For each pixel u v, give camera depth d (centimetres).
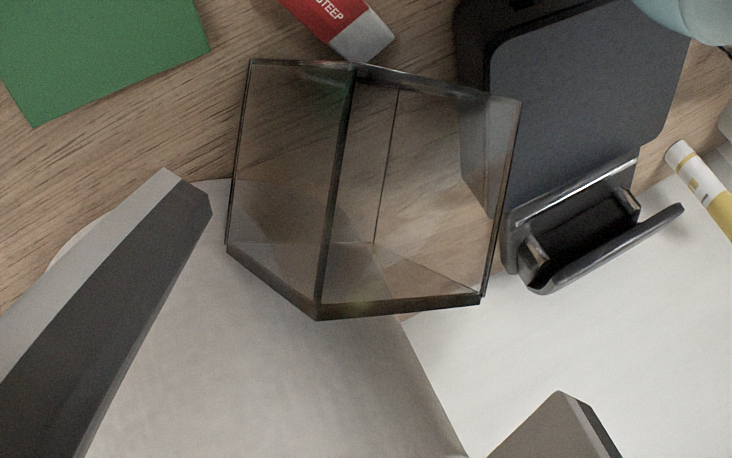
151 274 5.0
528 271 41.6
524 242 41.6
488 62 23.2
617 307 44.8
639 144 34.0
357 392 21.8
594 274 46.7
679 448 37.5
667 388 40.2
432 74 27.5
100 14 17.2
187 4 18.5
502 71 23.8
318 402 20.6
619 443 39.0
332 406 20.8
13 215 22.6
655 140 42.8
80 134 21.4
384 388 22.9
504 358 44.7
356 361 23.0
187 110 23.1
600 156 33.0
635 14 24.4
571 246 41.2
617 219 41.4
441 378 44.9
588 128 30.1
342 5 21.0
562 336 44.6
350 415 20.8
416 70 26.9
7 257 24.1
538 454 8.4
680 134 44.0
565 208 40.8
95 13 17.1
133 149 23.3
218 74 22.4
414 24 24.7
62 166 22.1
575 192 38.9
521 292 47.3
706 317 42.4
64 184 22.8
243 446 18.7
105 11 17.2
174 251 5.8
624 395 40.9
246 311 22.4
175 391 19.9
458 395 43.9
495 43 22.7
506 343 45.3
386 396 22.6
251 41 21.9
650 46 26.8
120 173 23.9
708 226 46.5
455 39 25.7
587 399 41.4
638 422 39.4
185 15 18.8
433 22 25.0
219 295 22.6
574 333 44.5
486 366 44.6
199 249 23.8
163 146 23.9
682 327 42.5
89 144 22.0
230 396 19.9
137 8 17.8
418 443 21.7
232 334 21.5
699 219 47.0
